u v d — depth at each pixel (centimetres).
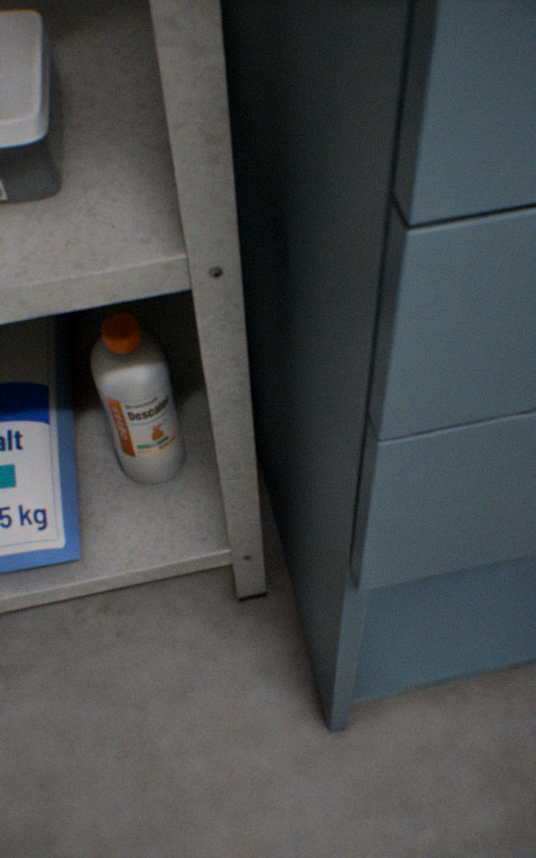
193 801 85.0
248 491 77.0
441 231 29.7
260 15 47.3
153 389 78.4
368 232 33.8
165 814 84.4
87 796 85.6
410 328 33.7
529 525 51.5
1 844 83.4
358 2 29.2
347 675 73.9
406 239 29.8
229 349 60.5
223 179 48.5
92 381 98.7
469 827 82.8
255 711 89.6
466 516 48.6
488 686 90.2
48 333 95.2
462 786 84.9
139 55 64.5
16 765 87.4
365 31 29.1
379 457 41.3
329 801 84.5
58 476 85.8
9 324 94.5
